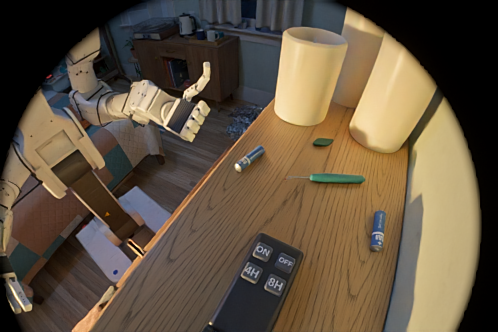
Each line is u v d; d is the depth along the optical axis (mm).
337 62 208
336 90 295
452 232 122
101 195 835
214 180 228
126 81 3026
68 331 1284
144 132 1628
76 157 674
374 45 220
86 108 617
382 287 168
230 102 2599
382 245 177
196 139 2235
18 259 1108
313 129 272
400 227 197
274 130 270
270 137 263
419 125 249
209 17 1822
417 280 141
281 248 166
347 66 260
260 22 1701
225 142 2204
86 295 1414
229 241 191
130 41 2382
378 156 247
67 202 1317
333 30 1583
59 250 1591
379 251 184
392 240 190
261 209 208
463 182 124
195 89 448
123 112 548
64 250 1591
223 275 175
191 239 192
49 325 1293
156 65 2277
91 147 681
